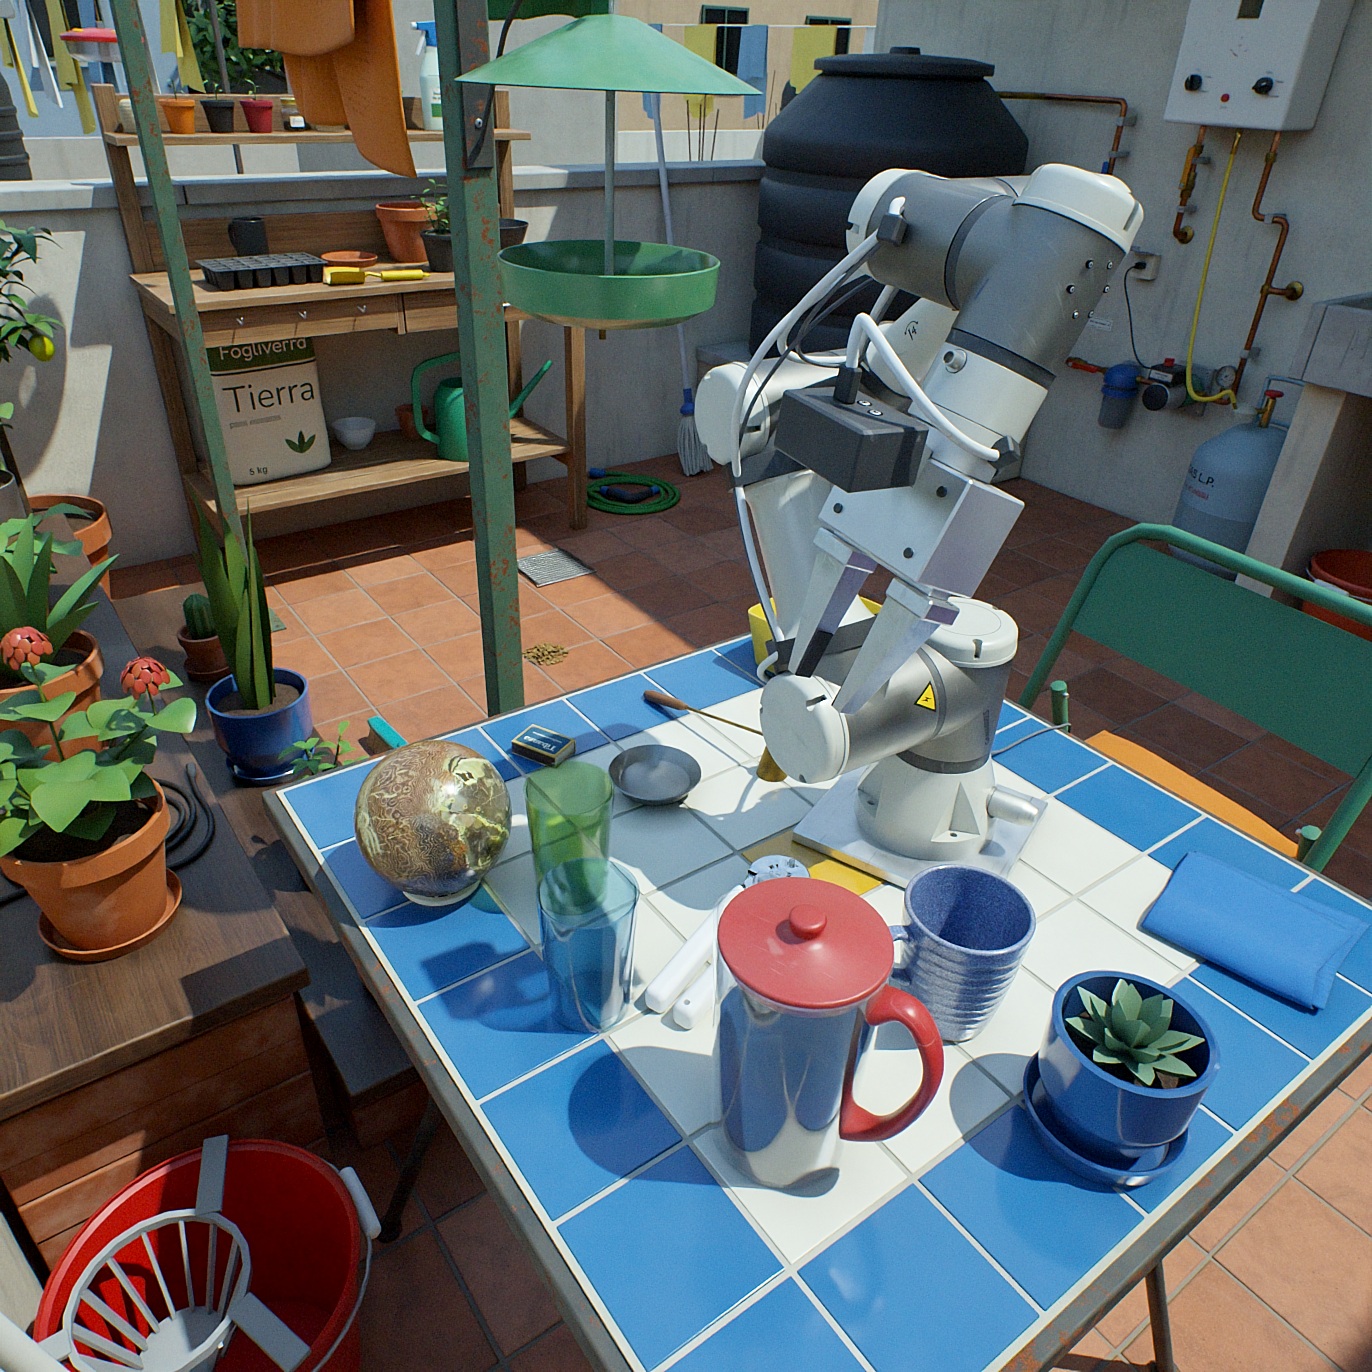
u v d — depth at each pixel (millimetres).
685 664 1199
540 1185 644
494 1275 1305
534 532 3318
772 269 3423
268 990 1137
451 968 793
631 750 1015
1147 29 3071
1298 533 2639
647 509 3463
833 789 980
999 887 746
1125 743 1445
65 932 1144
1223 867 911
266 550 3134
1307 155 2827
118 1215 1093
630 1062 725
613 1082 710
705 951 792
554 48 771
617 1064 723
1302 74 2651
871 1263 609
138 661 1047
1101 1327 1275
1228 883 892
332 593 2902
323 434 2913
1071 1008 690
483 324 1127
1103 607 1402
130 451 2873
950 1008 719
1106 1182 652
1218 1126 695
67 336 2665
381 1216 1366
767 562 796
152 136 2112
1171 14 3005
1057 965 815
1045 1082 664
